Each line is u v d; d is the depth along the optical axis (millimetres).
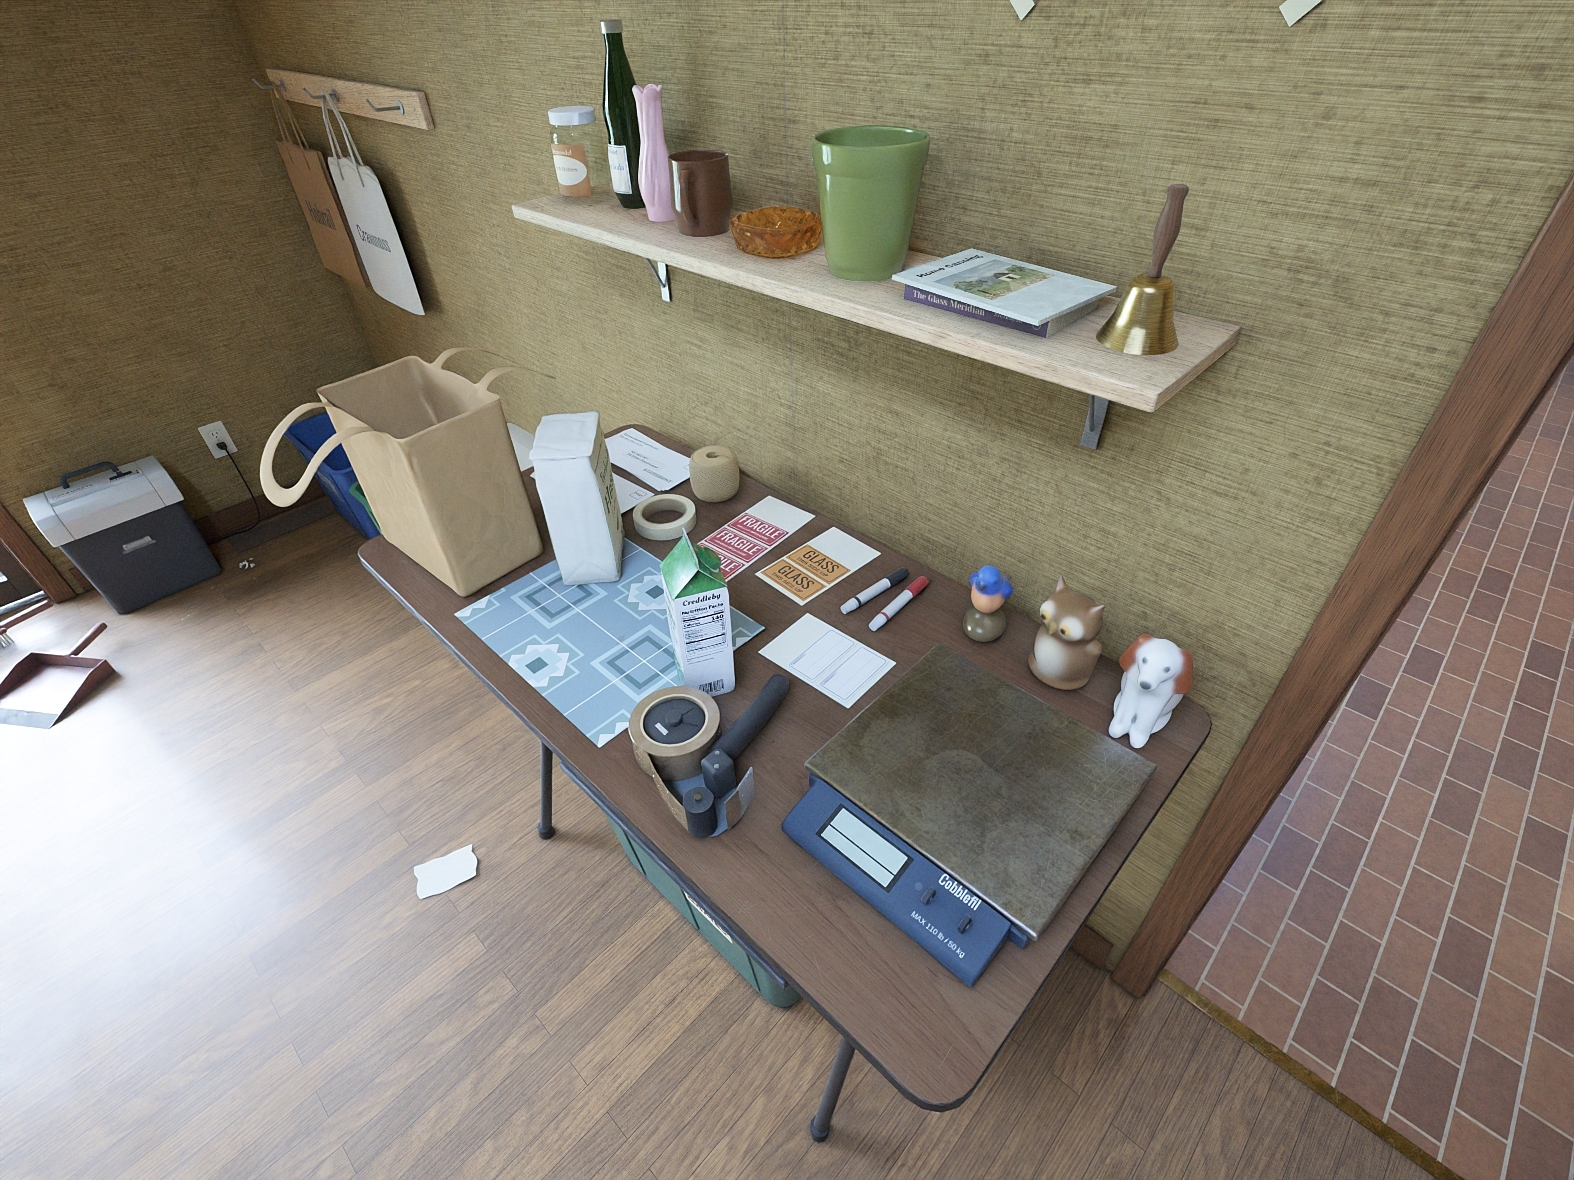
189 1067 1356
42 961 1510
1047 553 1064
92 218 2070
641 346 1515
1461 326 644
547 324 1736
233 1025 1408
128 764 1882
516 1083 1322
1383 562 761
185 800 1795
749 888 803
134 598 2322
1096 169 782
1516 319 609
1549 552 2360
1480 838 1626
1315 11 613
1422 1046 1326
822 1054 1343
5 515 2193
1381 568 765
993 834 794
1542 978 1406
